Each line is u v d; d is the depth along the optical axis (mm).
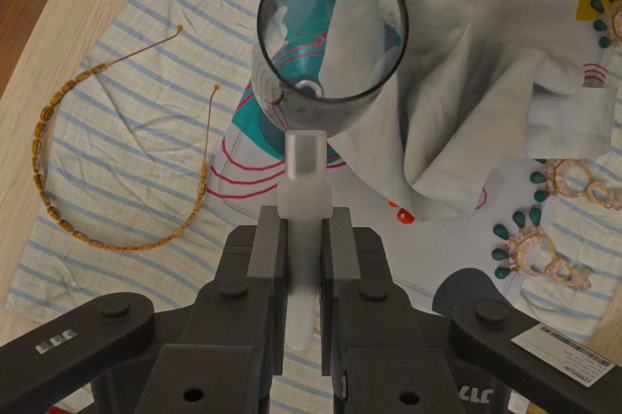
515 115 308
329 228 121
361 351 73
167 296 399
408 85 399
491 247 414
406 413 62
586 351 80
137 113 397
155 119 398
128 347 84
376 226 407
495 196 414
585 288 406
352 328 85
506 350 81
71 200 393
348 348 81
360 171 365
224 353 71
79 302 394
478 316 87
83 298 394
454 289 412
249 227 130
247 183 400
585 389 73
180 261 400
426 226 410
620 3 419
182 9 398
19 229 392
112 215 396
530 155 406
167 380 66
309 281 131
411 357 71
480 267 413
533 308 420
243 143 400
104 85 394
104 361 81
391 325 86
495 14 396
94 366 79
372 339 83
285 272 116
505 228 406
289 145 121
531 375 76
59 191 392
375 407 63
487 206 413
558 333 84
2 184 391
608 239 423
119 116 396
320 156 122
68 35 394
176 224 399
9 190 391
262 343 84
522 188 415
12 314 392
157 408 62
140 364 86
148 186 398
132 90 396
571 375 75
